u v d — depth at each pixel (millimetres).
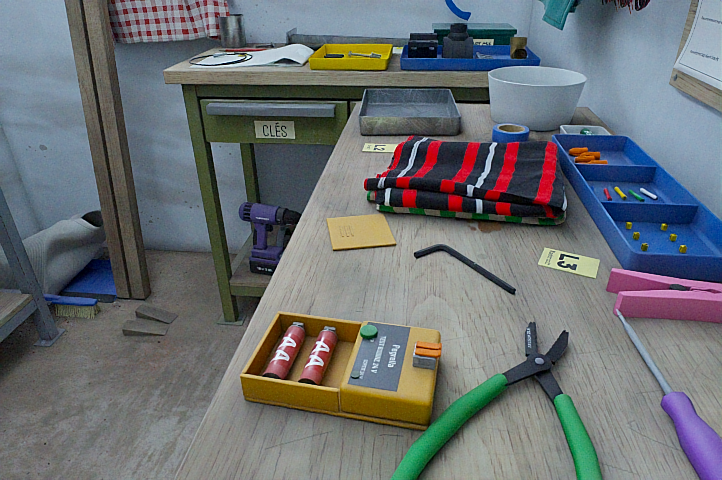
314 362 327
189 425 1365
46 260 1805
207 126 1378
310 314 401
